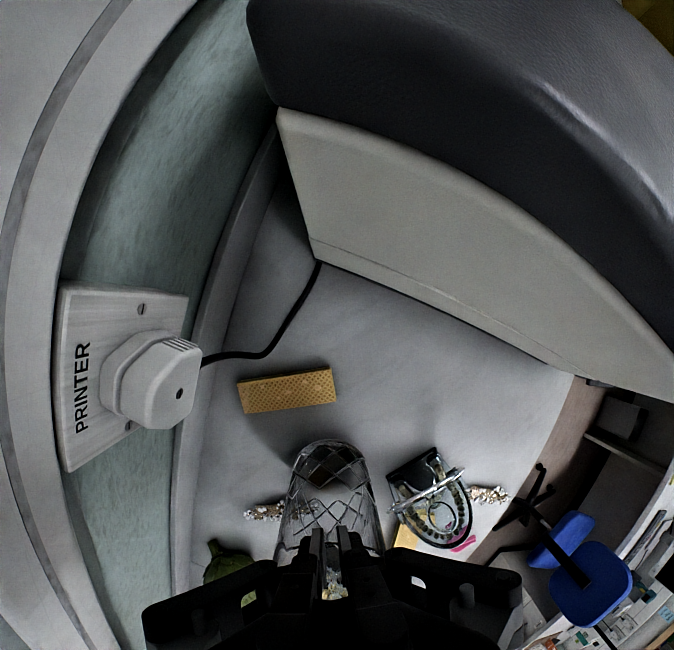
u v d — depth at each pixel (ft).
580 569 1.762
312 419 0.883
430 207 0.221
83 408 0.226
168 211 0.392
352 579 0.194
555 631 2.056
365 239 0.407
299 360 0.860
